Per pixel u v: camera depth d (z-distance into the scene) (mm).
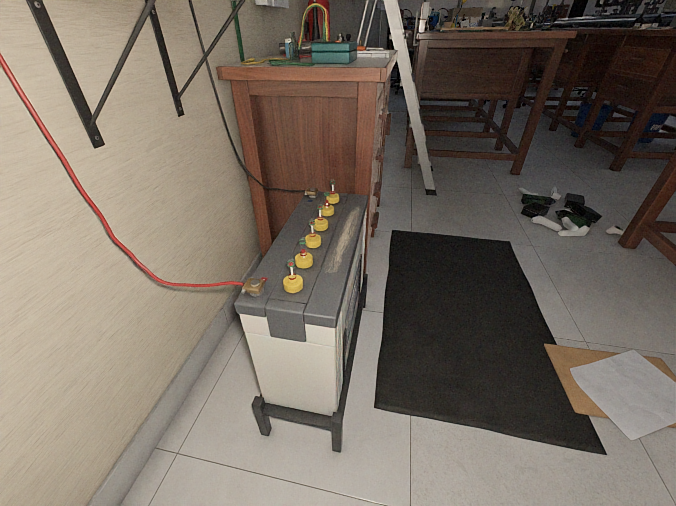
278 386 724
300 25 1573
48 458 557
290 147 1069
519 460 789
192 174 865
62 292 549
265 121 1035
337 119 984
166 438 842
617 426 853
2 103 438
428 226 1724
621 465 777
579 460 787
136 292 714
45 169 501
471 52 2435
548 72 1923
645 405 894
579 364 1005
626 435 833
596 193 2037
